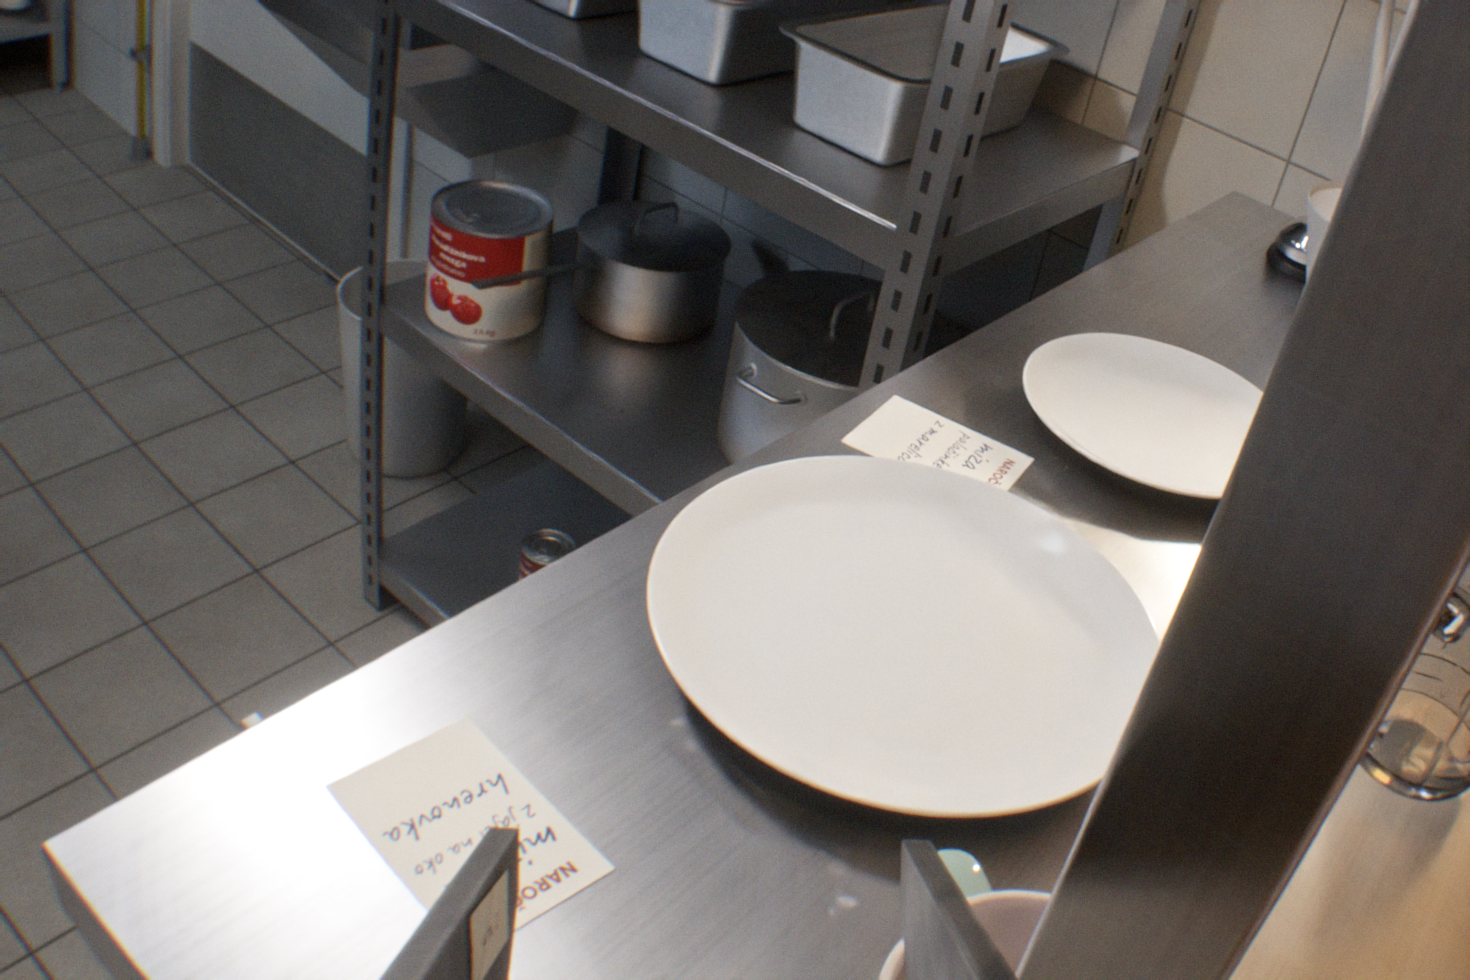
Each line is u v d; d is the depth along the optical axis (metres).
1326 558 0.152
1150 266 1.206
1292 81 1.408
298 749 0.505
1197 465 0.899
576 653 0.607
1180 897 0.178
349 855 0.469
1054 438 0.898
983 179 1.294
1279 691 0.161
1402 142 0.134
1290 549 0.154
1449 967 0.565
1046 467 0.864
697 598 0.646
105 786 1.388
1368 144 0.136
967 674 0.658
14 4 2.775
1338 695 0.157
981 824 0.582
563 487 2.036
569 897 0.487
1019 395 0.937
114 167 2.677
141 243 2.449
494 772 0.529
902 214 1.128
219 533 1.839
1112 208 1.544
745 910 0.507
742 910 0.506
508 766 0.534
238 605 1.729
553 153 2.027
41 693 1.464
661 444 1.493
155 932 0.406
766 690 0.609
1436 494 0.143
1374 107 0.136
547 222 1.563
